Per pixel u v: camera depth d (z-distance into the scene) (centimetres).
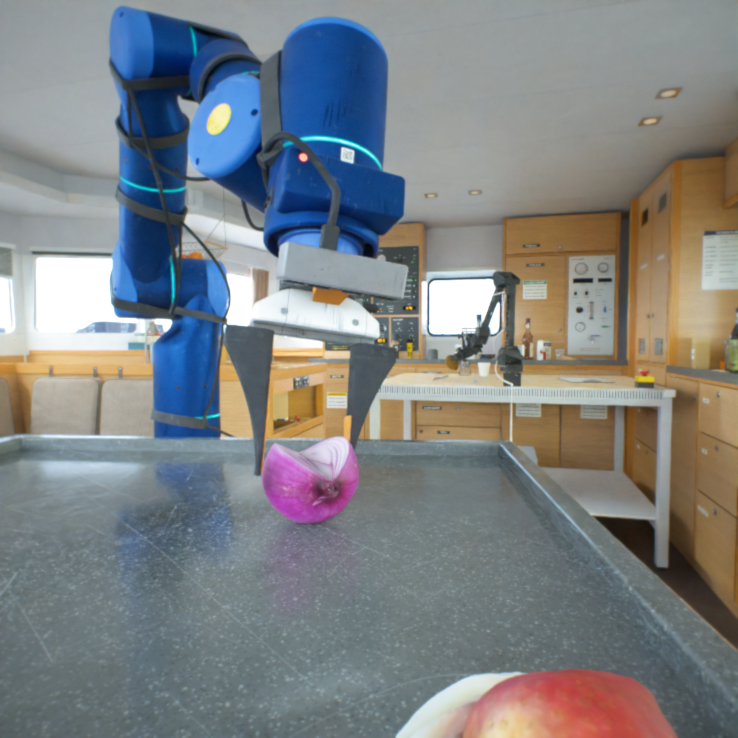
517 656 22.3
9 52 179.8
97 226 344.8
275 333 42.0
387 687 20.3
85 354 329.7
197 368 98.1
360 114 42.7
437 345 430.9
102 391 295.3
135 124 79.0
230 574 30.3
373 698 19.7
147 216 86.4
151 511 41.6
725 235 266.2
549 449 360.8
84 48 177.4
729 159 259.2
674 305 273.4
